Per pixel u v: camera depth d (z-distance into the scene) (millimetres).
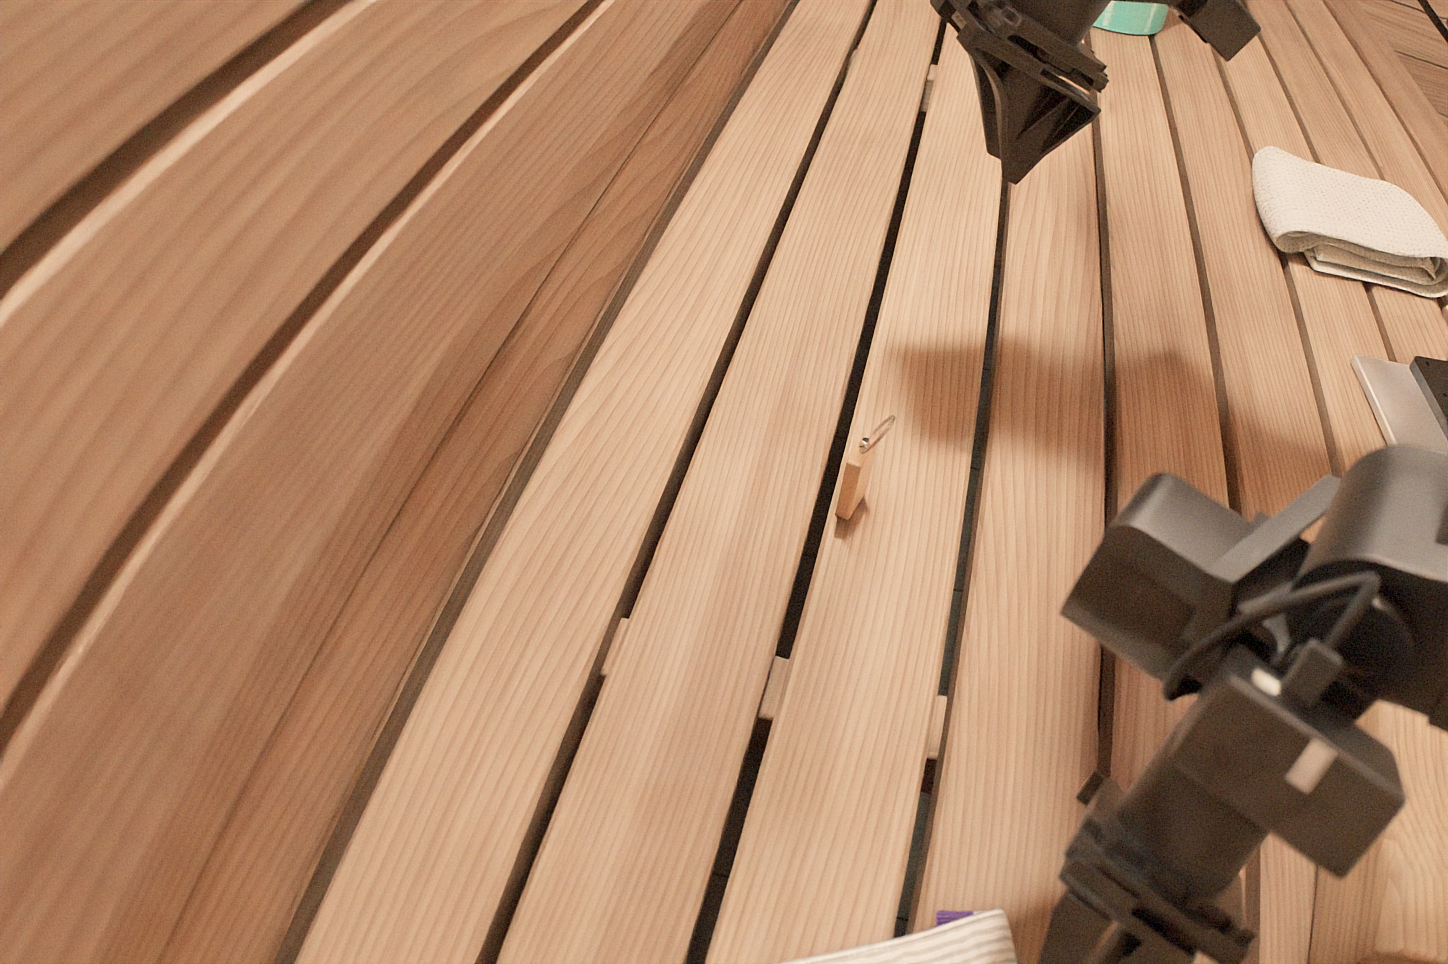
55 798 232
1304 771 246
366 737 511
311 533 357
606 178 695
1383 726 465
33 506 211
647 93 736
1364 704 274
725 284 784
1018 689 554
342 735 481
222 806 375
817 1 1197
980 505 649
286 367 316
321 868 479
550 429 711
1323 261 856
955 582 1724
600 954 444
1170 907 315
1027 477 663
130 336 235
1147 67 1148
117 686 256
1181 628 342
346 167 320
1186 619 341
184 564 281
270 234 287
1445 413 710
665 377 710
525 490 636
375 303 365
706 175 892
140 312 237
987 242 846
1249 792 255
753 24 1042
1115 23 1205
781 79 1034
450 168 399
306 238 308
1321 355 778
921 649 570
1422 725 461
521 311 600
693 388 703
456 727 521
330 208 317
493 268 468
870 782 513
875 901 469
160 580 270
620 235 764
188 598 286
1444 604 248
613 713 533
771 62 1062
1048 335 766
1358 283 861
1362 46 1343
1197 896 320
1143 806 351
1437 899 380
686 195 870
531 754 514
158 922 334
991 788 513
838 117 982
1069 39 536
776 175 898
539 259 608
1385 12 1608
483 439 589
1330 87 1195
